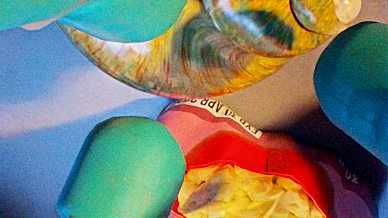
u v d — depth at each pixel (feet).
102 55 0.573
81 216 0.388
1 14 0.175
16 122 1.113
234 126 0.756
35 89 1.025
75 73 0.945
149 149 0.387
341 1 0.423
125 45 0.544
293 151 0.714
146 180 0.385
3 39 0.996
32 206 1.257
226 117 0.769
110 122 0.409
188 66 0.548
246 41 0.490
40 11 0.206
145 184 0.385
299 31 0.467
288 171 0.677
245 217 0.640
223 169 0.700
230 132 0.744
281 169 0.684
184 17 0.516
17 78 1.035
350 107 0.328
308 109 0.728
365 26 0.334
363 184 0.705
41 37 0.940
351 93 0.326
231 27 0.485
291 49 0.486
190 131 0.771
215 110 0.784
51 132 1.070
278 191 0.658
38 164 1.153
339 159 0.716
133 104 0.911
